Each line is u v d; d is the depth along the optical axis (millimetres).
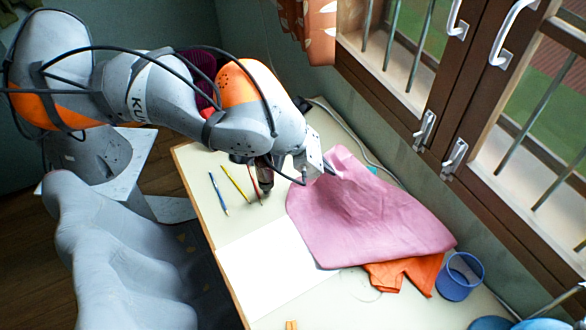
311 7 967
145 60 658
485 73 679
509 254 807
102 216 966
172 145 2213
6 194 2002
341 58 1128
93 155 1207
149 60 607
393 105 978
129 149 1337
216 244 981
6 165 1777
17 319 1589
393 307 876
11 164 1786
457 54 721
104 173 1273
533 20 561
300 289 903
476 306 874
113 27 2071
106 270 782
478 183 802
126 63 657
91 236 820
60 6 1875
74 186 893
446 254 958
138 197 1553
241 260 953
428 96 842
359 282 914
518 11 544
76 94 665
